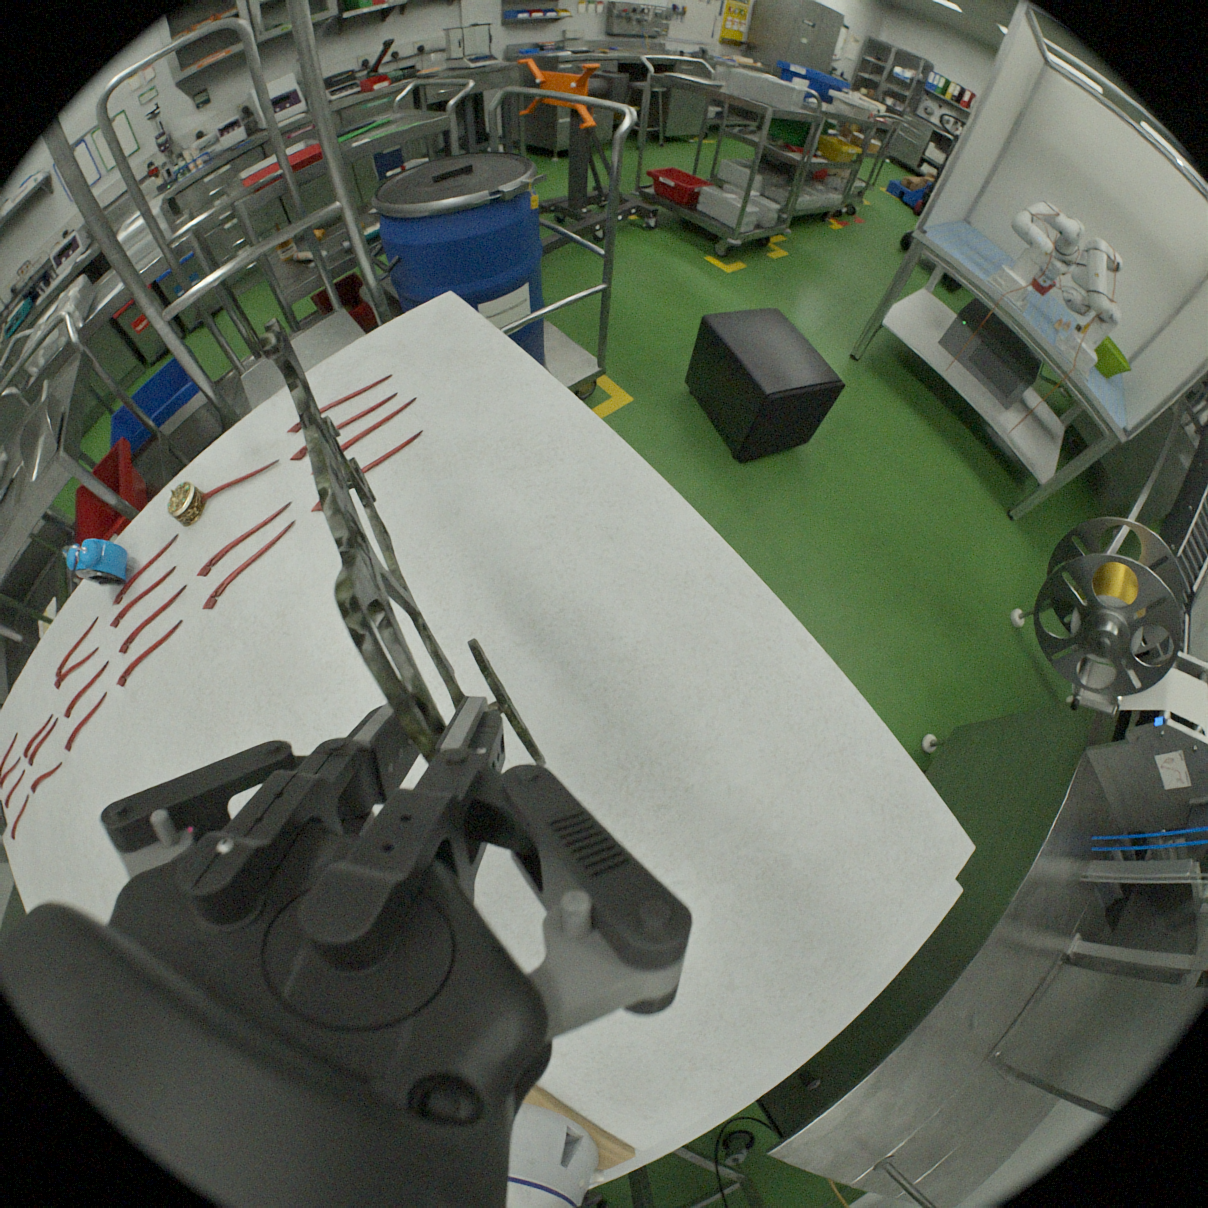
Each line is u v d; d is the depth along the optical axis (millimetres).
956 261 1000
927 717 1173
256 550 488
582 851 76
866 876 401
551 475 543
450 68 1466
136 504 641
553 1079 305
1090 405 889
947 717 1175
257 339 1267
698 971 364
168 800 65
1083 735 539
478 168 731
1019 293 890
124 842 51
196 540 487
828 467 1451
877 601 1292
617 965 57
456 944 53
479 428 562
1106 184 501
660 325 1642
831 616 1265
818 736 455
